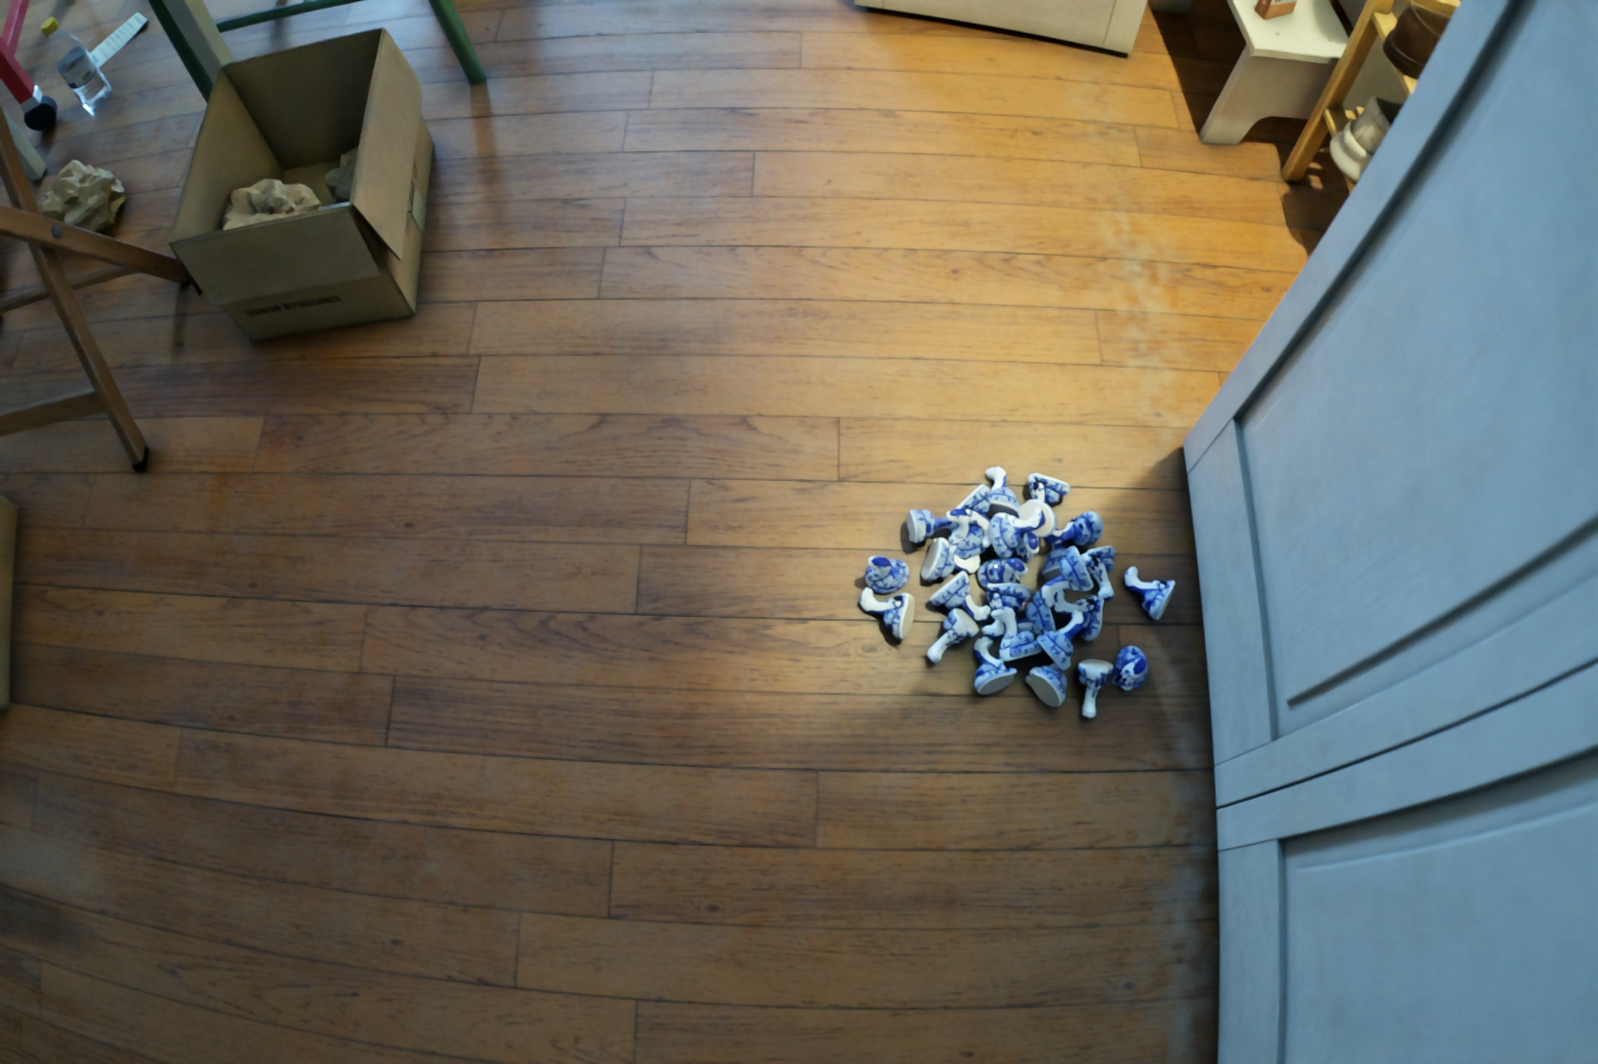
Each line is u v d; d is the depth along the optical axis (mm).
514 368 1268
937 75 1425
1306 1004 762
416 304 1311
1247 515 987
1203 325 1257
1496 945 501
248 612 1163
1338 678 788
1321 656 816
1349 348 769
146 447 1242
